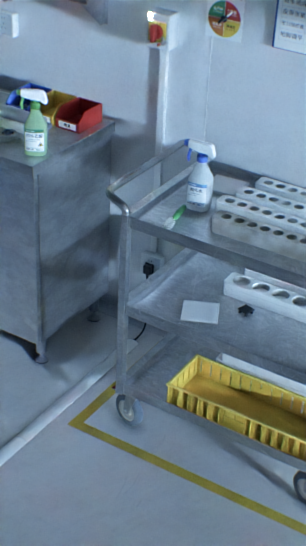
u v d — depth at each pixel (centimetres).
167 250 361.1
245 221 281.2
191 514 297.2
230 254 270.7
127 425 331.1
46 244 331.1
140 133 343.9
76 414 334.7
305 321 302.1
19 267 334.8
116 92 341.7
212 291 315.8
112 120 348.1
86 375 353.2
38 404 338.3
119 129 348.2
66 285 351.5
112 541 286.4
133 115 342.1
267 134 316.4
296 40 294.9
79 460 315.2
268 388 313.9
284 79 304.4
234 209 288.9
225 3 303.4
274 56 302.8
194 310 304.7
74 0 306.7
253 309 305.0
